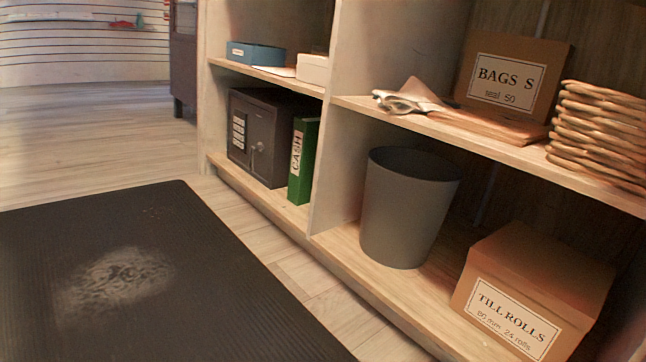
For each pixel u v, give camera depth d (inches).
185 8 77.55
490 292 25.72
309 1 56.93
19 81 101.83
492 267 25.23
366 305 33.86
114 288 30.37
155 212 43.83
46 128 67.60
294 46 58.64
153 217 42.66
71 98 93.56
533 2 34.96
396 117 25.40
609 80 30.97
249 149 48.23
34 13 93.99
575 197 35.60
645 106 14.82
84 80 117.32
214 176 57.17
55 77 109.96
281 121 42.31
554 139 18.93
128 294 30.05
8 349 21.35
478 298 26.65
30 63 102.75
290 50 58.41
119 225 39.81
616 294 31.51
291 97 48.98
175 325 27.83
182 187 51.50
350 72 30.97
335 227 39.12
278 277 35.94
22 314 24.93
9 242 32.79
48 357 22.17
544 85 31.64
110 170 53.56
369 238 33.70
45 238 34.79
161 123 81.10
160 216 43.06
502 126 24.80
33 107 80.93
